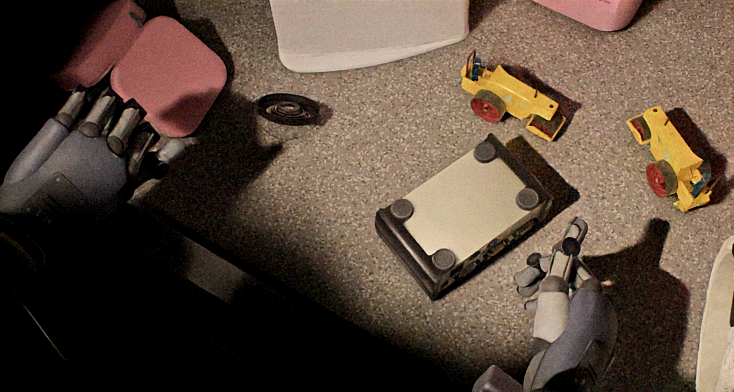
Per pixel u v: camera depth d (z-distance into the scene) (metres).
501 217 0.783
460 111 0.889
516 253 0.819
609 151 0.862
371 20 0.872
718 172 0.848
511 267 0.813
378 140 0.878
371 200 0.849
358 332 0.800
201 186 0.863
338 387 1.535
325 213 0.845
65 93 0.918
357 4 0.849
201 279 1.248
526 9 0.943
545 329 0.651
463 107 0.891
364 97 0.901
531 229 0.829
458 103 0.893
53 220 0.640
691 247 0.814
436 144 0.873
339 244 0.830
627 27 0.927
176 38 0.874
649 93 0.890
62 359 0.650
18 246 0.615
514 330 0.786
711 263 0.807
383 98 0.900
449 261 0.761
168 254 1.267
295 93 0.906
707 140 0.864
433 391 1.143
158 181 0.867
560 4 0.916
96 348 1.728
